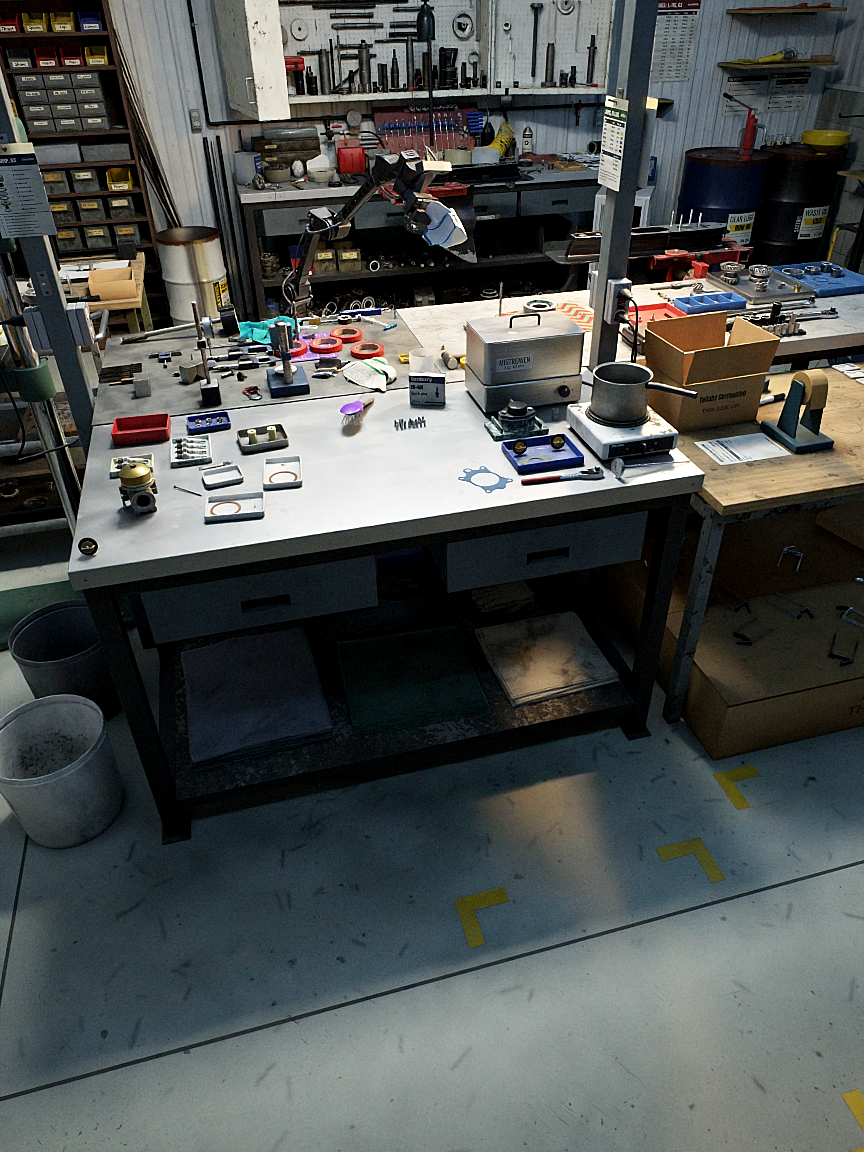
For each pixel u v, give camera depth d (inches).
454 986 72.14
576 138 221.43
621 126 79.02
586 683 94.66
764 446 87.64
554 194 201.32
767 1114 63.62
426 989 71.96
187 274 187.56
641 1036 68.48
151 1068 67.00
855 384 100.84
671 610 100.54
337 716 91.65
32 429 120.97
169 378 95.46
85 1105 64.84
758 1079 65.66
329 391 91.67
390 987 72.15
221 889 80.29
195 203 206.25
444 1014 70.18
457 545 73.47
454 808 87.80
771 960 73.64
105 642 69.22
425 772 91.90
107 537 67.65
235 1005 71.07
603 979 72.46
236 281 219.56
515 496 72.12
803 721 92.83
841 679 90.14
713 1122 63.22
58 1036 69.17
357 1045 68.23
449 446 80.20
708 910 77.71
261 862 82.72
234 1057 67.60
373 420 85.31
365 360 97.90
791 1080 65.56
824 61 214.67
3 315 91.14
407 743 88.21
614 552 78.98
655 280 134.27
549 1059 67.11
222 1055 67.74
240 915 78.00
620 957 74.07
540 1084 65.59
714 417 90.92
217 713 89.48
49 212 77.59
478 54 201.40
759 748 93.63
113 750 95.29
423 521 69.75
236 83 176.02
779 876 80.55
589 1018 69.73
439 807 87.94
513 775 91.36
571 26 196.00
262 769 85.56
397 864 82.30
